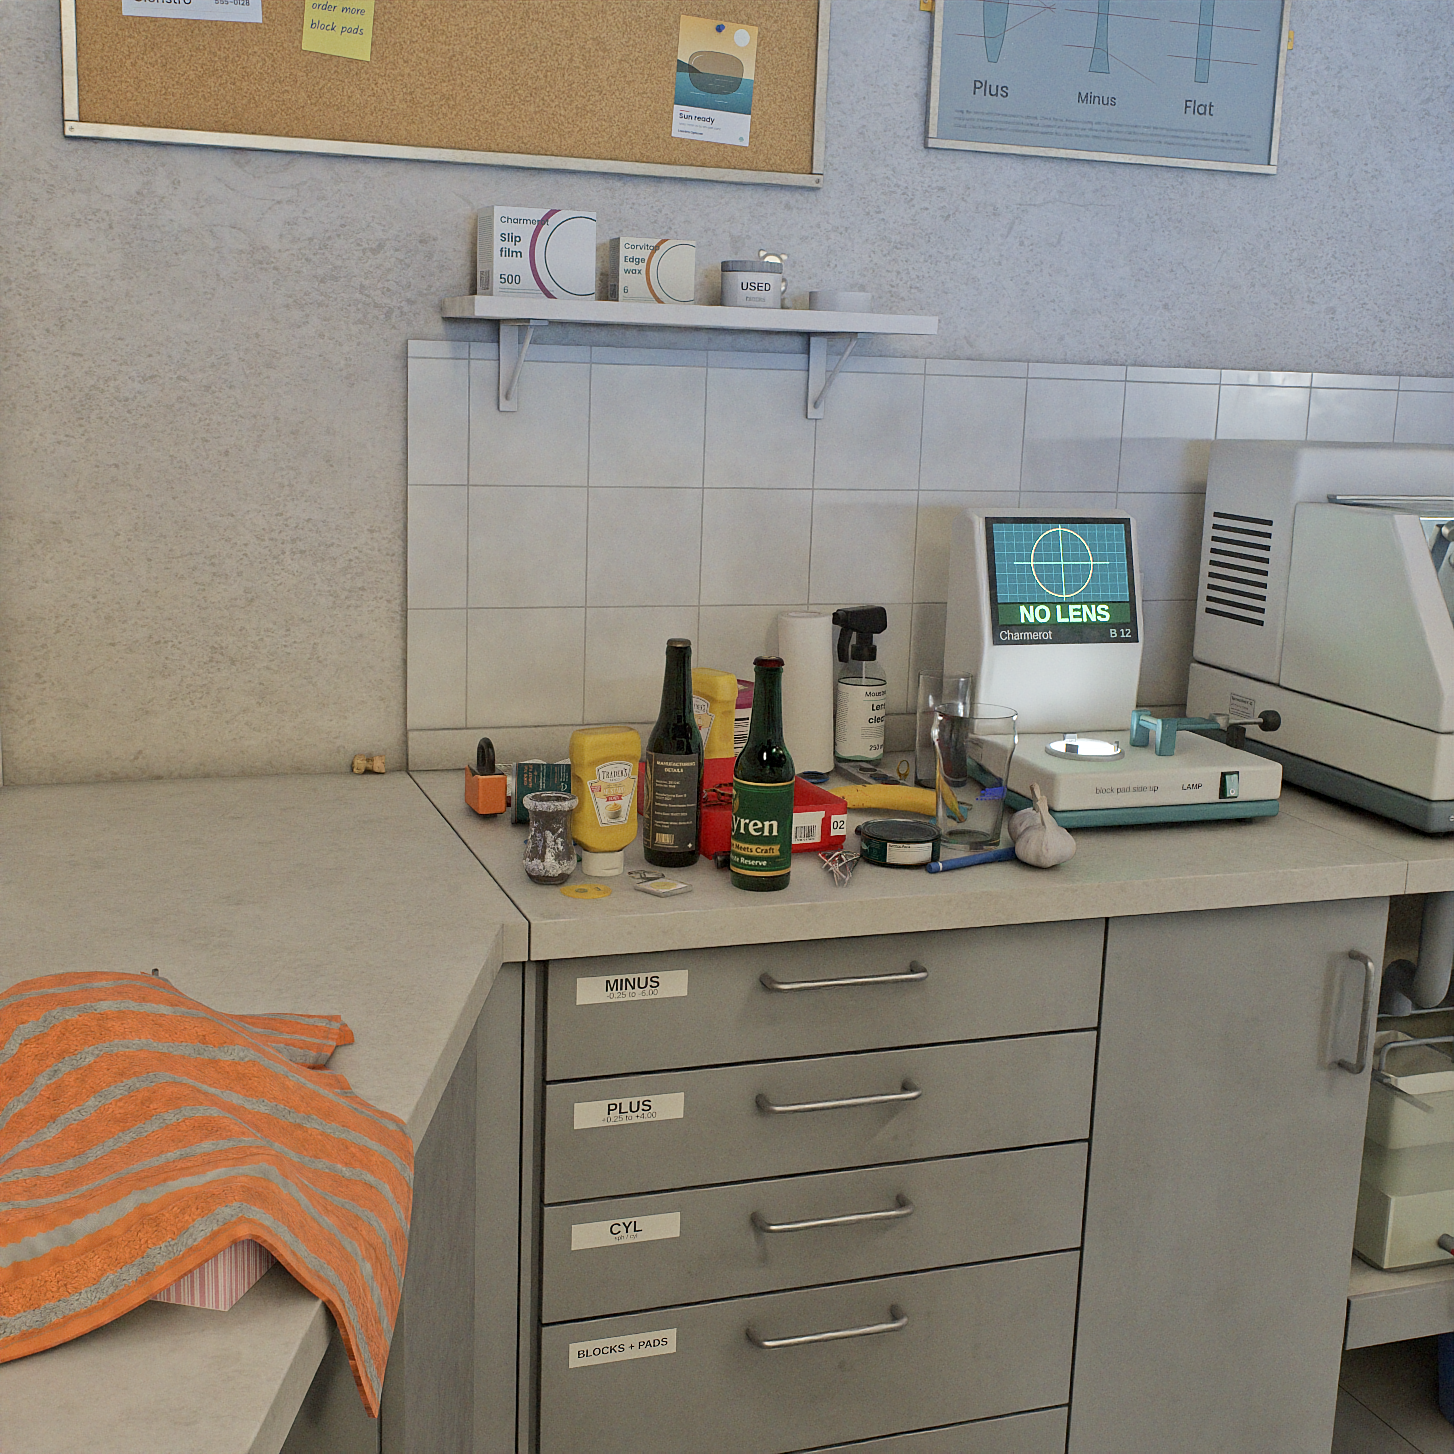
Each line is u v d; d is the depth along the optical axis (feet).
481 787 6.815
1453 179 8.756
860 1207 6.308
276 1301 3.362
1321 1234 7.012
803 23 7.534
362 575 7.408
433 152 7.132
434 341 7.301
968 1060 6.340
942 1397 6.573
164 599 7.172
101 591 7.090
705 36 7.410
